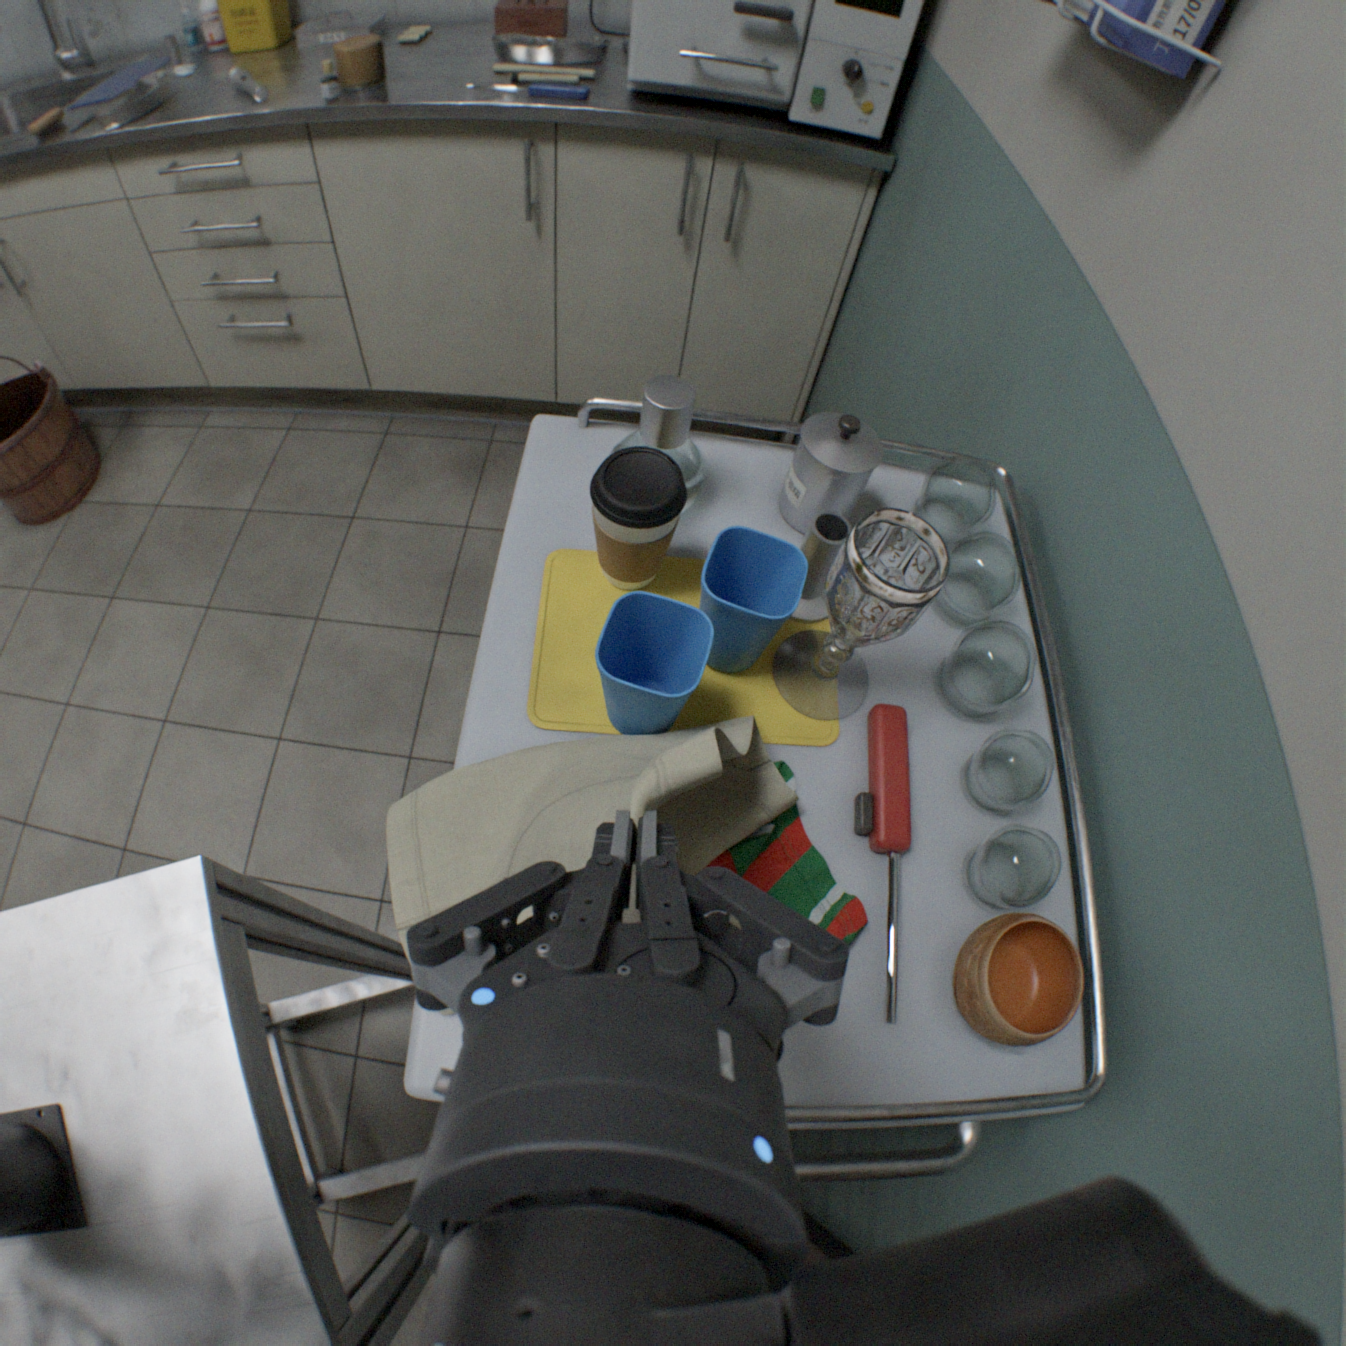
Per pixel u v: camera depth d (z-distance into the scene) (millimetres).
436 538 1662
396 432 1814
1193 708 404
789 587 474
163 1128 322
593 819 302
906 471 642
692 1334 71
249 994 400
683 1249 87
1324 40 235
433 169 1151
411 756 1411
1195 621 408
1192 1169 313
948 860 472
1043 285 611
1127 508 489
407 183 1176
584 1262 82
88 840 1242
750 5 818
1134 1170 360
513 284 1394
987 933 404
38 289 1316
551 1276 80
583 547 565
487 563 1641
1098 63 472
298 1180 351
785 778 487
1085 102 504
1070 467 572
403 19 1267
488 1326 74
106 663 1428
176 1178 309
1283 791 318
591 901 197
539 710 495
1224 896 351
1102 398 522
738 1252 92
